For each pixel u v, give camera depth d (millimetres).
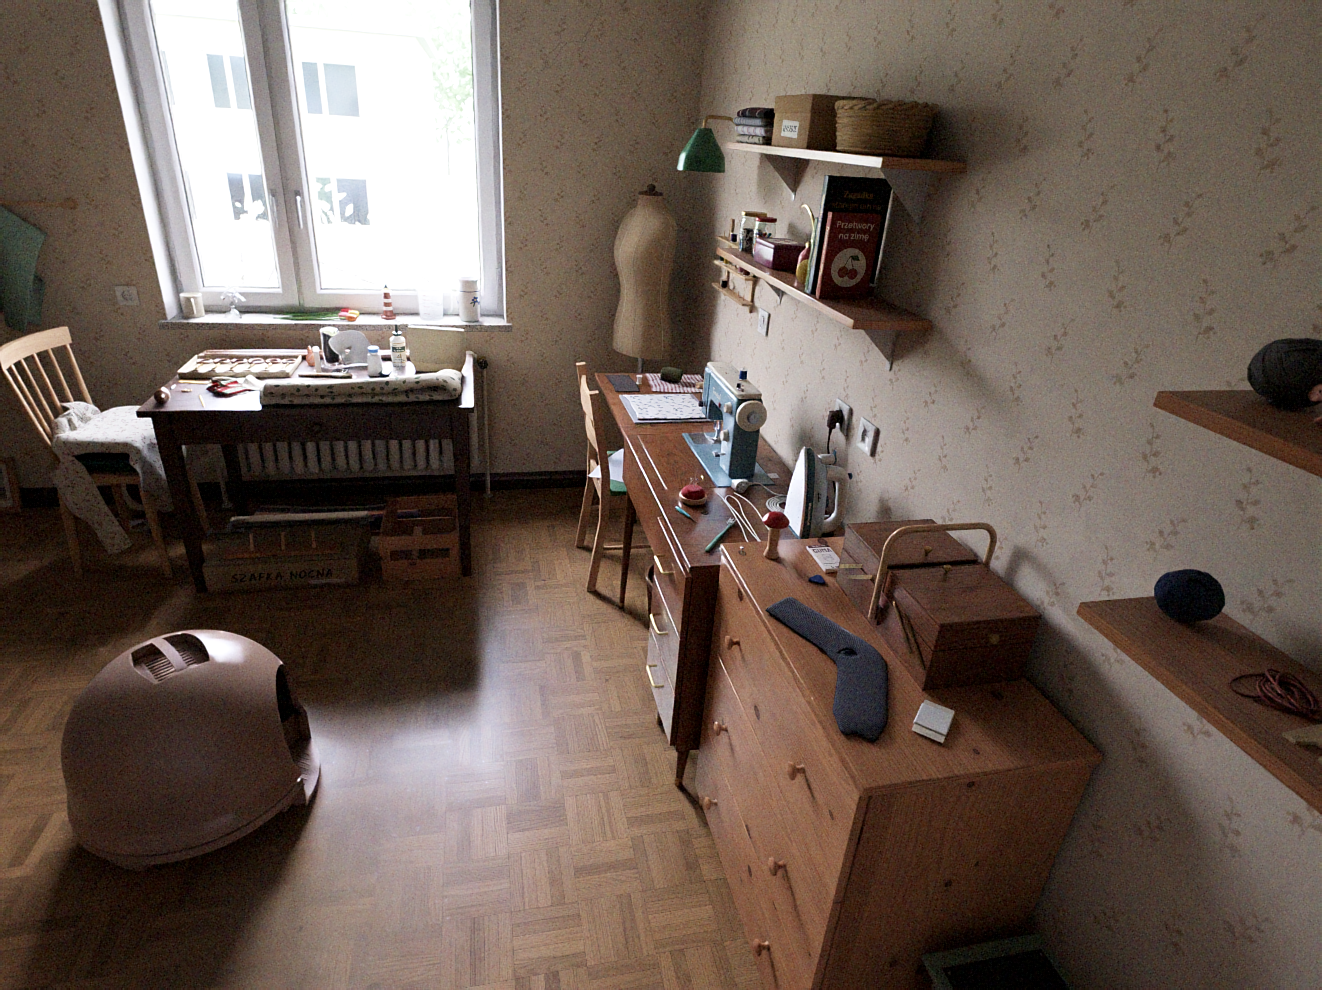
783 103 1944
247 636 2660
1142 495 1143
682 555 1872
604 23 3050
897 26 1743
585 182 3297
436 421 2780
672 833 2025
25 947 1653
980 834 1245
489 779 2152
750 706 1605
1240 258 982
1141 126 1120
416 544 2983
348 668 2541
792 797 1397
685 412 2772
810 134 1817
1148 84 1105
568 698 2475
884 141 1551
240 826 1800
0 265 2872
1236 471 999
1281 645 950
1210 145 1016
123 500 3144
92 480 2730
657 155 3311
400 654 2623
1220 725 831
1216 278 1015
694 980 1678
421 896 1818
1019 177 1373
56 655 2510
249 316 3310
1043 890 1384
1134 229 1138
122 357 3208
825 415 2186
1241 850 1012
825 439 2192
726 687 1765
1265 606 968
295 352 3136
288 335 3311
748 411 2161
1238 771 1012
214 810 1756
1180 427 1076
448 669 2568
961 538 1582
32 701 2316
